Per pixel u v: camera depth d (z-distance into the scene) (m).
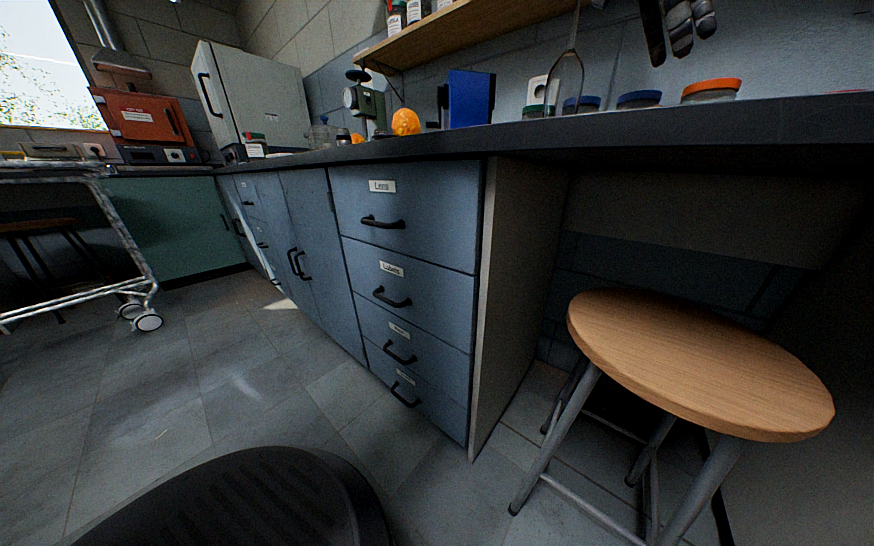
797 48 0.409
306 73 1.454
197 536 0.325
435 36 0.728
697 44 0.486
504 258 0.430
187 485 0.384
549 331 1.003
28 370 0.931
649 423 0.793
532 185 0.449
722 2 0.444
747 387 0.241
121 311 1.257
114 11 1.392
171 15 1.582
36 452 0.644
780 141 0.143
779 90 0.440
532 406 0.864
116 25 1.415
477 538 0.530
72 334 1.167
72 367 0.959
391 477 0.645
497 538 0.530
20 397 0.810
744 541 0.427
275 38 1.544
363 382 0.956
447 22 0.657
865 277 0.369
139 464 0.637
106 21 1.289
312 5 1.202
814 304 0.451
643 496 0.600
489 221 0.354
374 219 0.514
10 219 1.303
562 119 0.217
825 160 0.194
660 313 0.384
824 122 0.129
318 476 0.409
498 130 0.259
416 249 0.459
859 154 0.152
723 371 0.263
